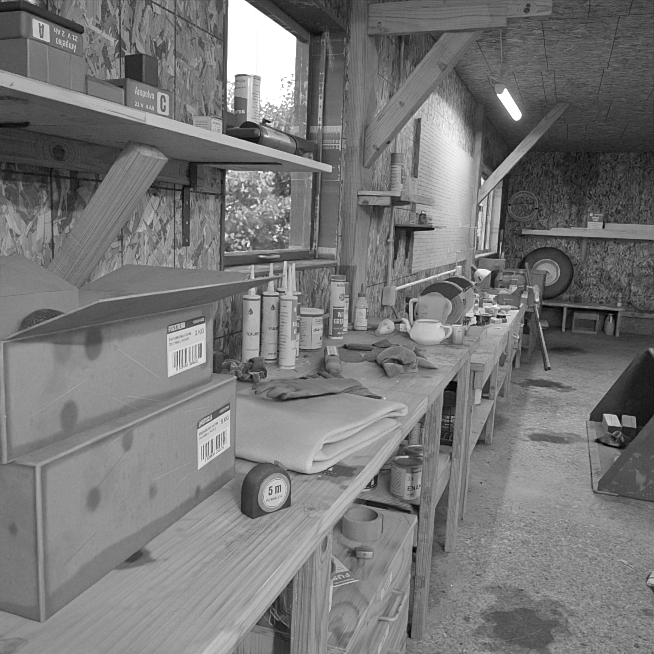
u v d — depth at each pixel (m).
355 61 2.655
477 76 5.015
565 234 9.220
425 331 2.333
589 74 4.806
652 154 8.985
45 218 1.199
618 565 2.716
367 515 1.610
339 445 1.174
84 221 1.123
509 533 2.962
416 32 2.586
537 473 3.715
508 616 2.322
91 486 0.721
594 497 3.410
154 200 1.507
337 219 2.697
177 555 0.815
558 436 4.411
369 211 2.921
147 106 1.090
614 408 4.684
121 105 0.920
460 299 3.133
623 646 2.180
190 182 1.597
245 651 1.223
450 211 5.094
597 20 3.590
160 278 1.084
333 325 2.394
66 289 1.039
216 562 0.803
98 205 1.108
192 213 1.664
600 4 3.341
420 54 3.793
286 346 1.862
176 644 0.645
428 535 2.103
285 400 1.364
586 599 2.452
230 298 1.898
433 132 4.216
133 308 0.704
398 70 3.377
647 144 8.280
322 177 2.695
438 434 2.091
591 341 8.416
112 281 1.085
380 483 2.366
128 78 1.050
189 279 1.070
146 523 0.832
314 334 2.137
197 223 1.691
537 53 4.301
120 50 1.349
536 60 4.477
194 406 0.921
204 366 0.966
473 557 2.731
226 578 0.768
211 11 1.658
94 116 0.923
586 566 2.696
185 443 0.906
